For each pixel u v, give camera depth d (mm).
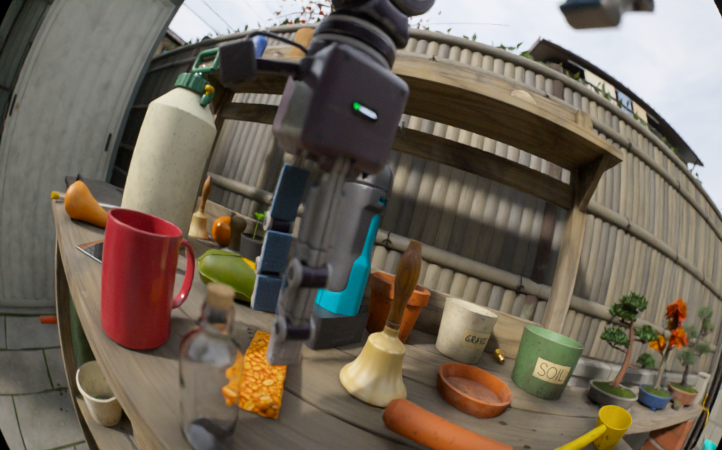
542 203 692
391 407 180
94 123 802
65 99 538
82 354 410
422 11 148
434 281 762
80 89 623
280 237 216
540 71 707
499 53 749
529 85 716
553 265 666
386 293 411
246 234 523
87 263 193
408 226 801
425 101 531
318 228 149
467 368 340
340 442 164
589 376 544
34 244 483
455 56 804
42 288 538
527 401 289
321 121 126
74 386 286
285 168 201
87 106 714
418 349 429
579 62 3465
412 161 818
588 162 421
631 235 578
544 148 481
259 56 665
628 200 589
